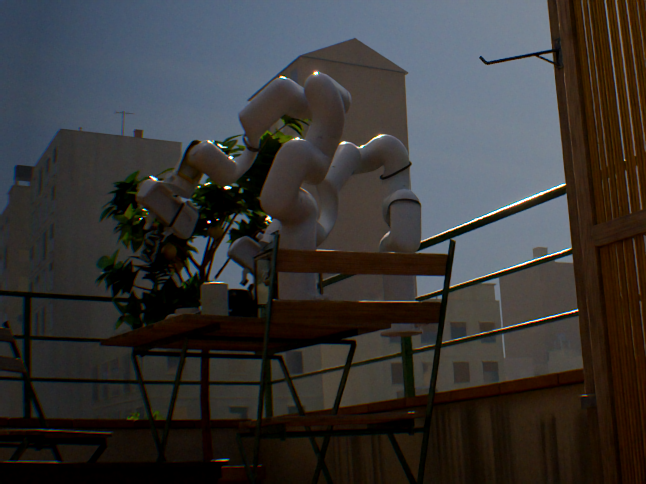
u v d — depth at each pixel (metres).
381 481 3.192
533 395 2.604
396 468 3.123
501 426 2.701
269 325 2.076
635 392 2.140
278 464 3.858
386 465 3.175
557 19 2.555
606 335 2.236
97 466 1.107
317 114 2.510
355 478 3.335
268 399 4.218
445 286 2.270
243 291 2.777
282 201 2.398
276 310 2.095
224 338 2.474
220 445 3.949
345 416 2.179
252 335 2.675
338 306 2.161
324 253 2.127
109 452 3.676
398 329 2.938
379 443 3.225
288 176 2.408
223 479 3.391
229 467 3.416
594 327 2.258
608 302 2.247
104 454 3.662
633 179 2.227
